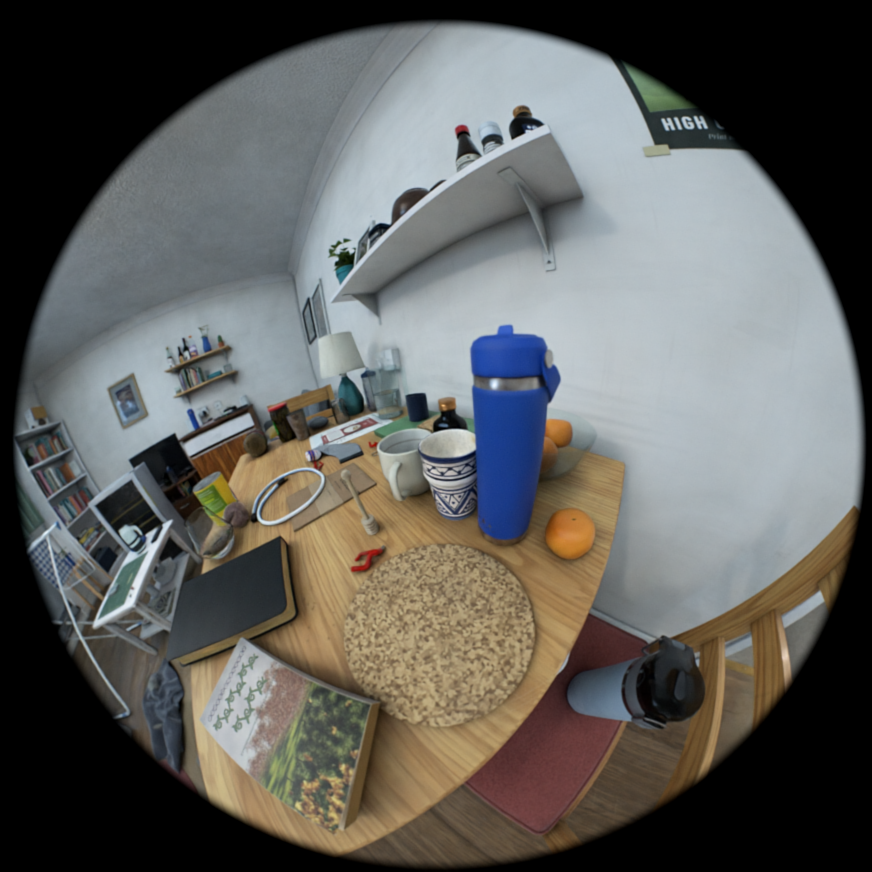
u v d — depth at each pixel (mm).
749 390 99
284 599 151
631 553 359
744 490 127
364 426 690
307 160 364
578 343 318
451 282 455
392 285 619
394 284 609
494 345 129
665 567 283
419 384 756
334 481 397
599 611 482
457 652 121
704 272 92
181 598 109
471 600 165
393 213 289
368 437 601
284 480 419
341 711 65
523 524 207
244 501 359
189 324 1042
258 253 1011
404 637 137
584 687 129
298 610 160
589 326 287
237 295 1323
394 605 167
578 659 209
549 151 83
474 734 61
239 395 1717
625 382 279
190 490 1284
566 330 323
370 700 81
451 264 425
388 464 294
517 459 163
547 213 216
